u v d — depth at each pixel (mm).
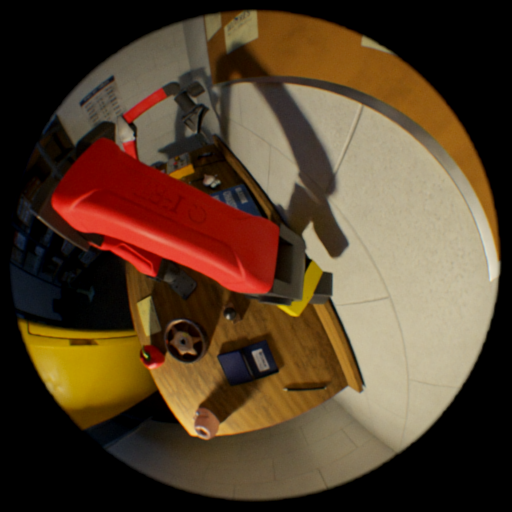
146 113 591
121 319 1017
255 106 225
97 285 1153
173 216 71
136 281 420
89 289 1117
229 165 635
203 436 147
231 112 351
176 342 320
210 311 386
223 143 662
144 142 860
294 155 230
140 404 605
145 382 551
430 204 54
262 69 98
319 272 187
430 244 66
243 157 492
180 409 241
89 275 1206
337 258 253
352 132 99
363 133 87
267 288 109
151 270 254
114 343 481
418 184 59
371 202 133
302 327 362
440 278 55
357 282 214
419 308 87
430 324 64
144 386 515
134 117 214
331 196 201
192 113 310
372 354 191
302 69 60
